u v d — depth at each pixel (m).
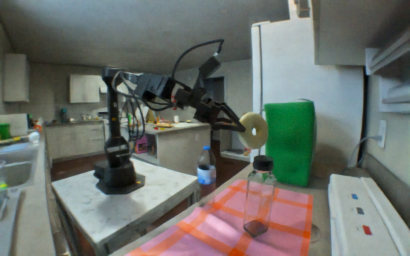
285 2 1.483
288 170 0.561
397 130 0.368
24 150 0.841
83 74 3.762
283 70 0.911
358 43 0.393
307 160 0.516
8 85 1.457
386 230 0.179
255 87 1.037
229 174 2.955
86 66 3.796
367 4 0.214
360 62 0.558
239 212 0.418
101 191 0.515
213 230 0.349
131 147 2.520
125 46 2.863
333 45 0.458
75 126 3.305
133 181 0.595
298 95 0.876
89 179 0.602
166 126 2.243
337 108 0.745
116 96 0.587
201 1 1.613
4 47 1.330
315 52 0.563
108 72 0.484
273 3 1.543
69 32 1.870
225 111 0.333
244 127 0.357
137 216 0.410
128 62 4.013
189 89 0.387
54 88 3.170
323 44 0.469
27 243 0.207
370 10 0.227
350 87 0.687
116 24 1.958
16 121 1.294
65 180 0.558
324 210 0.378
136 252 0.266
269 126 0.597
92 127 3.666
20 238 0.211
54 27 1.617
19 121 1.324
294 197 0.469
